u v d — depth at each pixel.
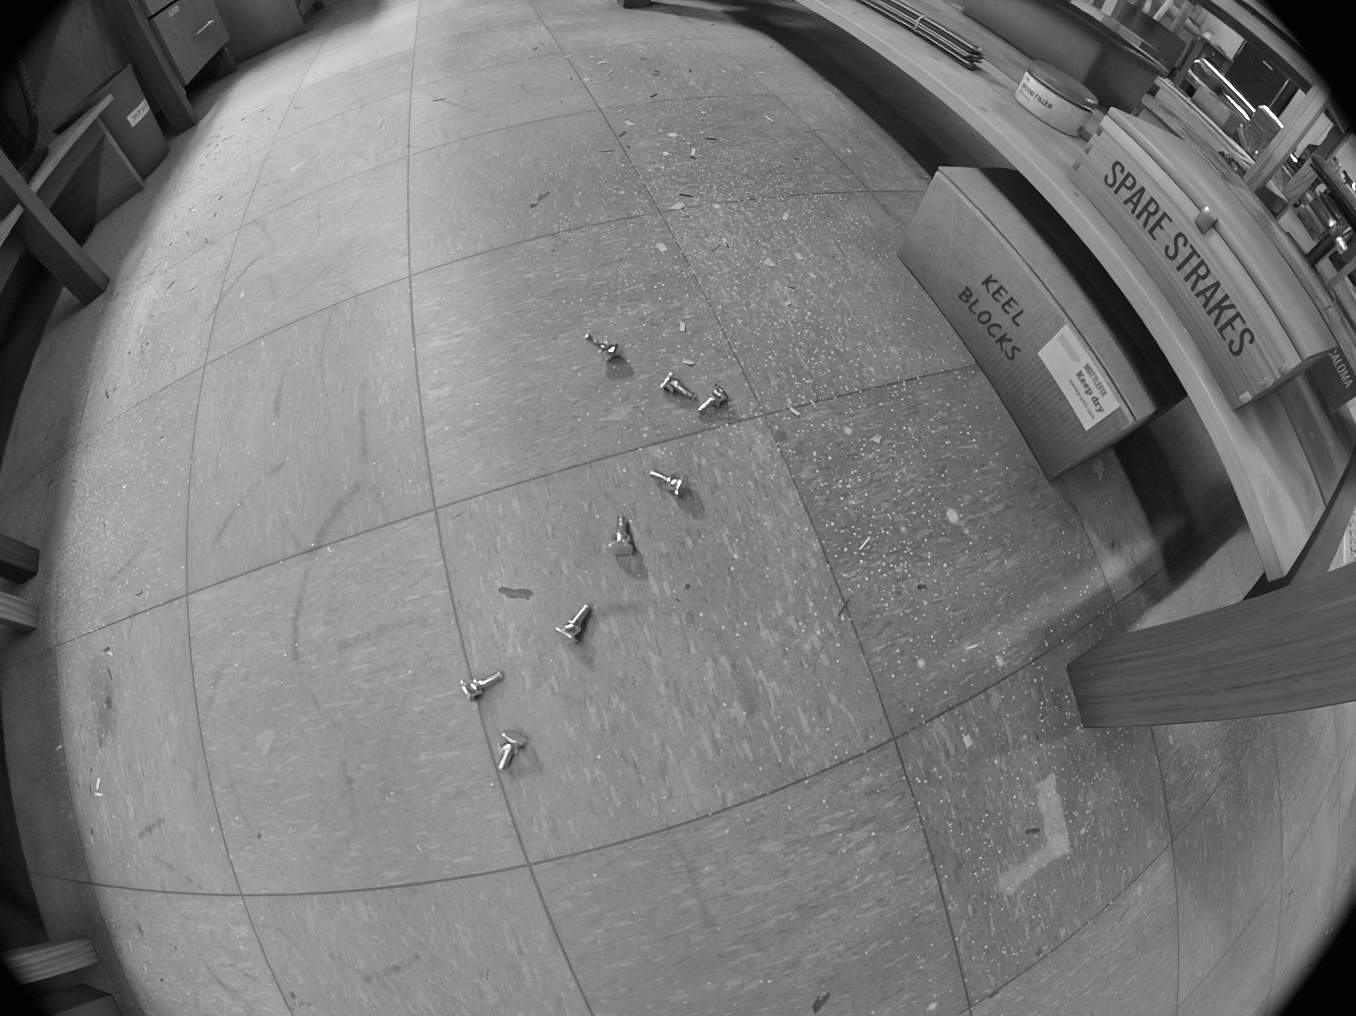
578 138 0.620
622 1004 0.294
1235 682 0.205
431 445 0.448
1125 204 0.275
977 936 0.308
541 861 0.336
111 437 0.447
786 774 0.364
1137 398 0.332
